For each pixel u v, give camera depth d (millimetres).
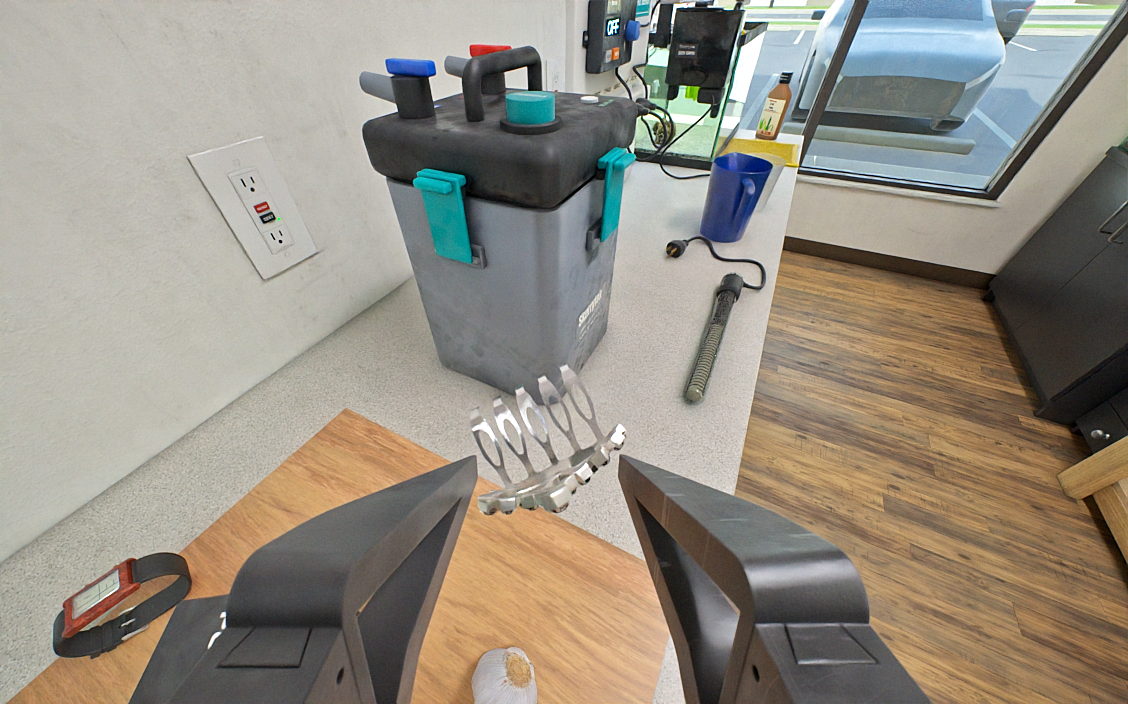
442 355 538
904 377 1746
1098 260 1522
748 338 597
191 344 460
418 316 650
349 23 502
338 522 80
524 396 156
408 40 583
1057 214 1808
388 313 657
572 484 122
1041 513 1293
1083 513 1291
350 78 525
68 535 393
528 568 363
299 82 473
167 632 213
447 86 676
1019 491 1349
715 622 92
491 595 348
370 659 87
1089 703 952
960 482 1377
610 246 481
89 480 417
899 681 55
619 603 342
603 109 366
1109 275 1457
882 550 1216
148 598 347
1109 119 1669
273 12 429
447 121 341
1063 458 1440
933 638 1051
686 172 1134
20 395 355
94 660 318
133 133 365
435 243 375
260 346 533
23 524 383
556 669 309
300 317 571
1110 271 1458
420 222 391
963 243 2148
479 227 358
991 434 1520
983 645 1038
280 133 473
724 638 89
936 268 2272
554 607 340
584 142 321
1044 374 1579
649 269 747
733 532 76
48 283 348
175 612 220
